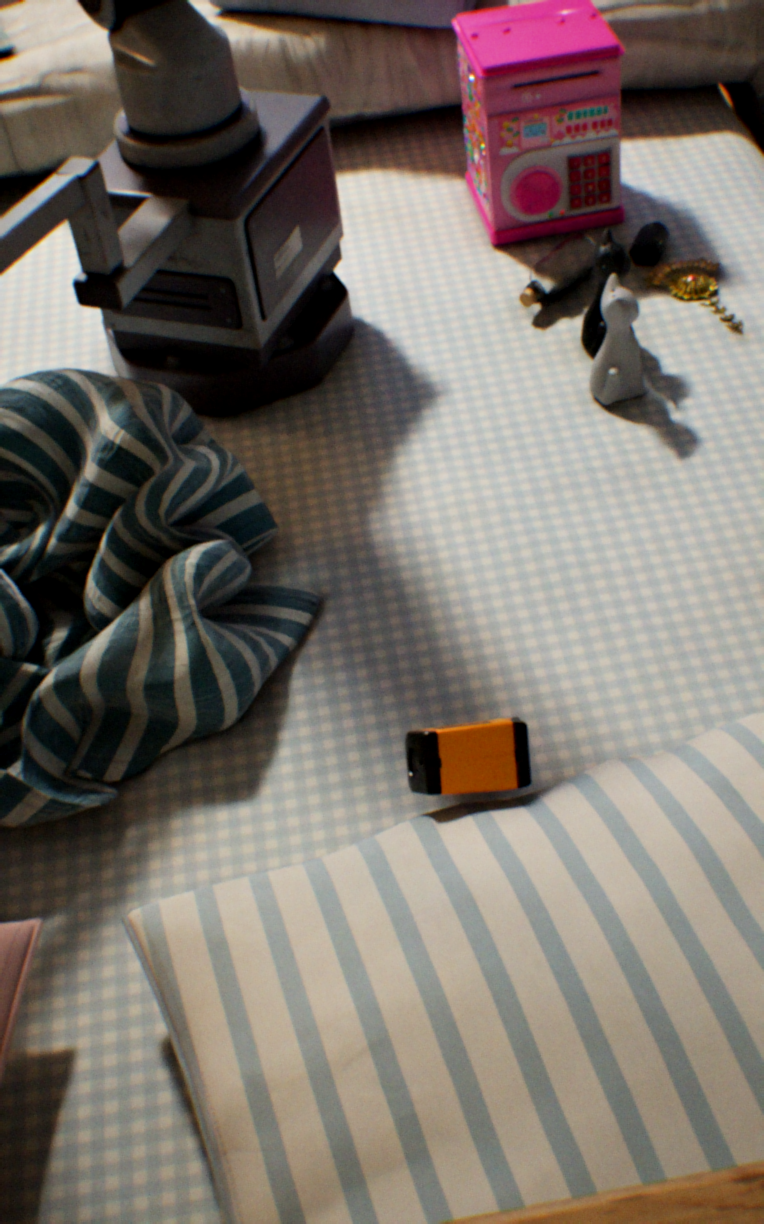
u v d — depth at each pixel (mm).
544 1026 799
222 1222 877
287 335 1410
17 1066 963
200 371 1399
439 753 940
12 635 1140
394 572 1251
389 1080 804
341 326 1464
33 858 1081
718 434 1338
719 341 1437
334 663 1186
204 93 1287
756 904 846
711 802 910
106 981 1000
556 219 1581
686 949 822
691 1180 333
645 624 1182
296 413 1417
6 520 1220
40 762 1106
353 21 1710
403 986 833
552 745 1106
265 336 1370
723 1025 789
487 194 1569
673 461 1317
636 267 1537
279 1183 786
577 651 1170
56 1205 894
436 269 1571
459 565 1249
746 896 849
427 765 938
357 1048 816
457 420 1389
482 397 1409
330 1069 814
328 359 1450
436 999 821
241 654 1126
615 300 1306
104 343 1533
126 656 1110
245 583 1190
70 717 1126
